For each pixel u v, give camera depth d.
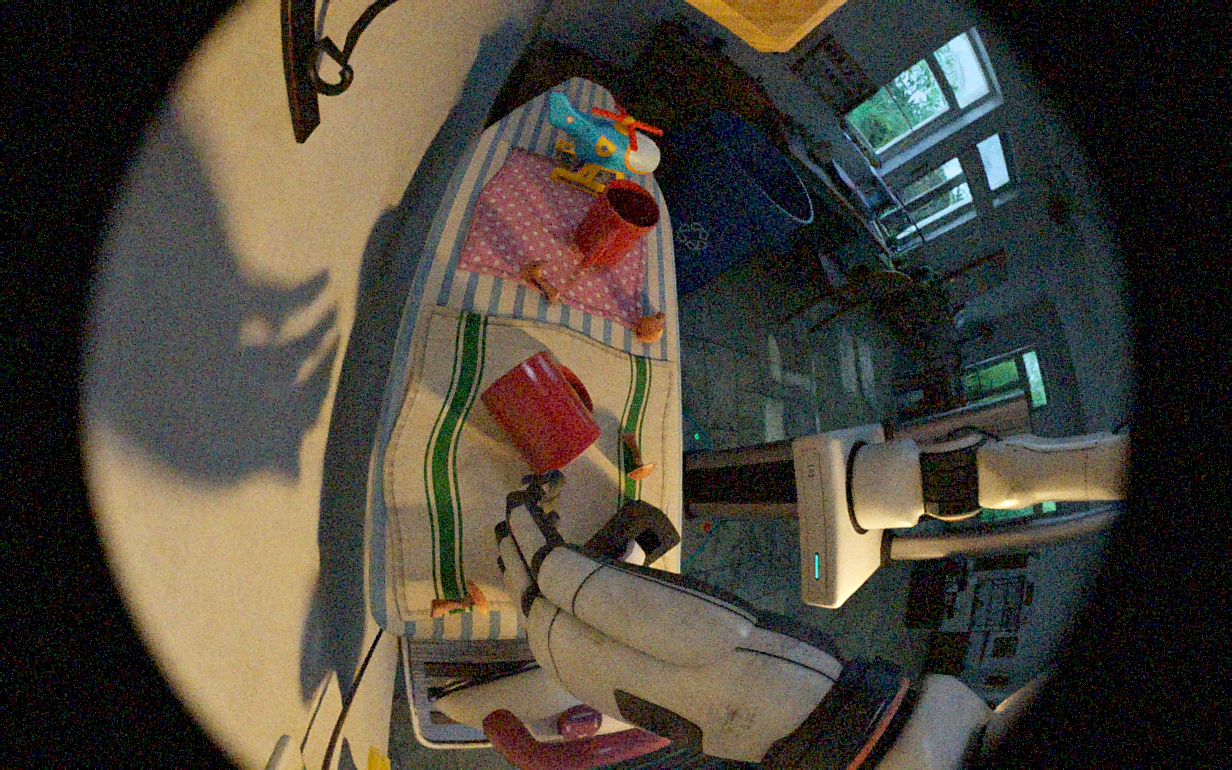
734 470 0.989
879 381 3.079
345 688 0.236
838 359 2.596
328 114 0.128
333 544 0.297
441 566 0.288
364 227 0.280
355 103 0.154
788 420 2.005
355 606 0.360
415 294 0.342
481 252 0.388
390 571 0.263
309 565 0.218
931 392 2.972
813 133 1.899
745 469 0.951
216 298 0.088
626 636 0.103
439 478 0.311
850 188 1.779
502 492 0.338
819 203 2.427
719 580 1.476
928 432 0.500
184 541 0.062
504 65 0.796
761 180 1.456
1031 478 0.184
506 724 0.210
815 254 1.938
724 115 1.172
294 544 0.192
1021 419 0.313
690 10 1.195
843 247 2.236
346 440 0.355
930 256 2.827
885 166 2.022
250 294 0.118
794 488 0.794
